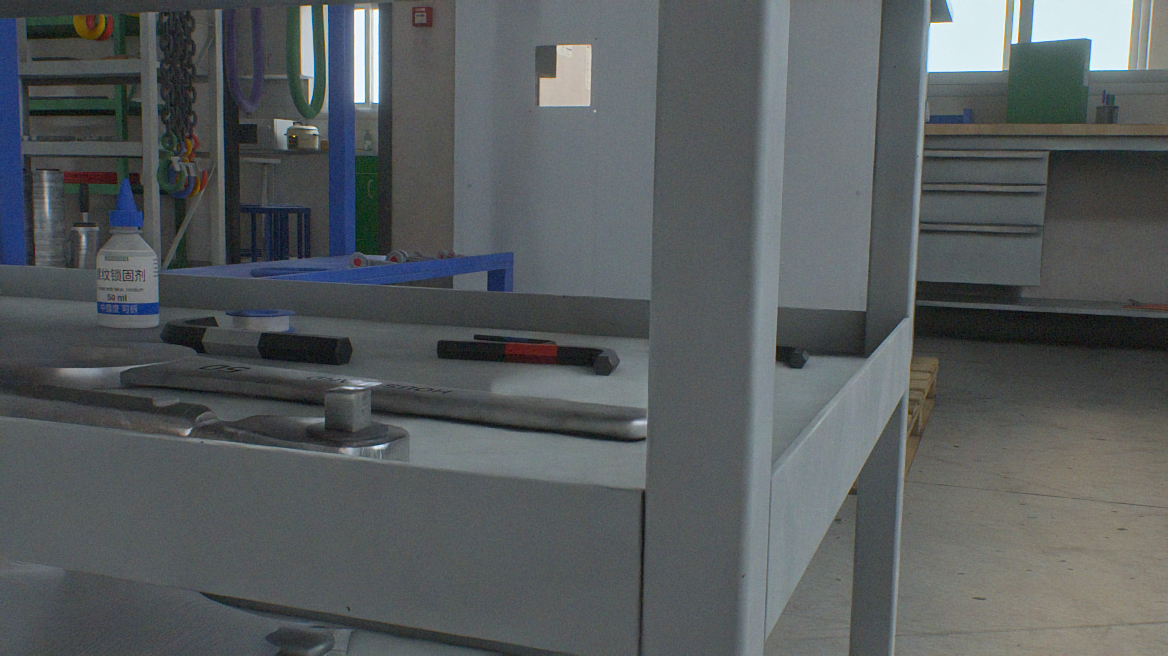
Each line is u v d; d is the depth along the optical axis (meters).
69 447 0.383
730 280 0.299
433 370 0.707
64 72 4.316
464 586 0.336
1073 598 1.670
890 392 0.680
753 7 0.290
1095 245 4.679
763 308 0.304
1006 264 4.248
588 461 0.476
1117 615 1.605
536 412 0.532
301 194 9.487
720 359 0.302
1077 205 4.686
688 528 0.310
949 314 4.904
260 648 0.926
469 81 2.452
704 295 0.302
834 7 2.177
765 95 0.292
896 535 0.808
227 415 0.555
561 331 0.907
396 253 2.013
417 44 5.636
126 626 0.943
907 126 0.776
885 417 0.659
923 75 0.771
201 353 0.757
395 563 0.344
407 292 0.951
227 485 0.362
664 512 0.312
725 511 0.306
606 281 2.392
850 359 0.794
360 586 0.349
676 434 0.309
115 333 0.848
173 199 6.236
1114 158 4.621
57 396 0.465
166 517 0.372
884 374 0.637
